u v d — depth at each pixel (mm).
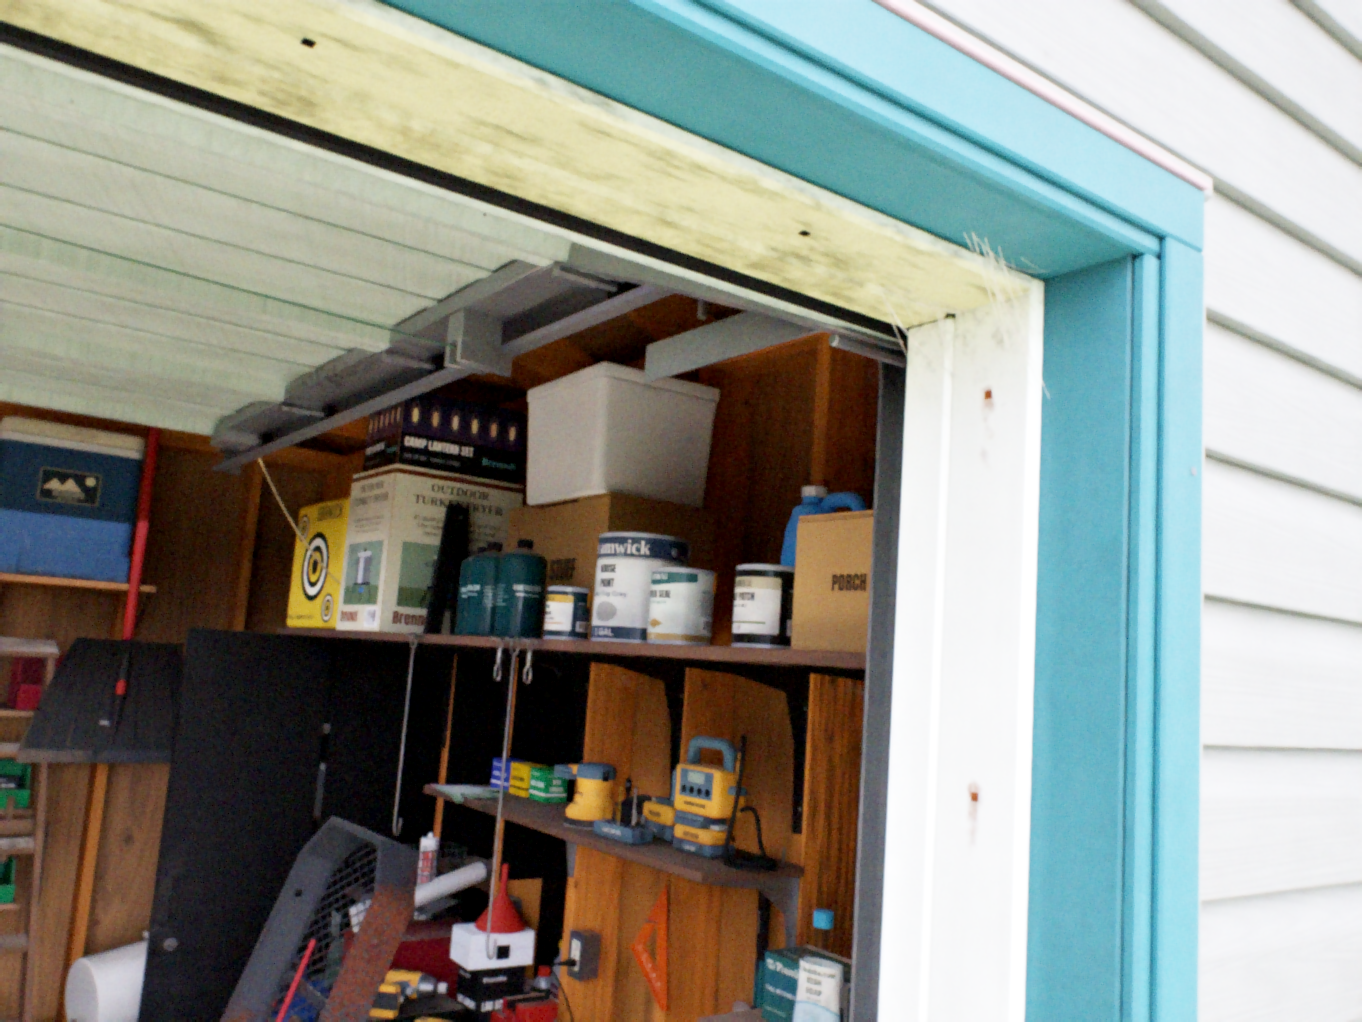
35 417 3881
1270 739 791
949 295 760
